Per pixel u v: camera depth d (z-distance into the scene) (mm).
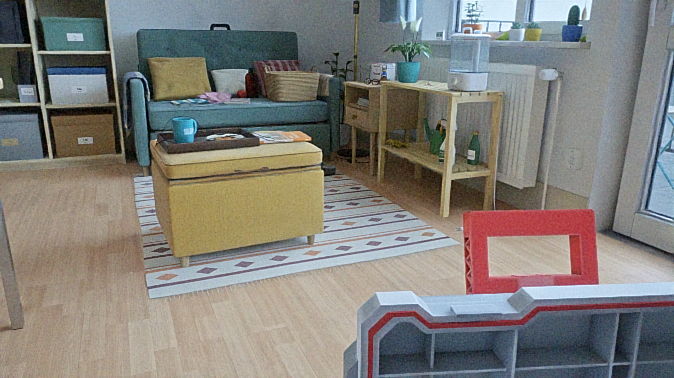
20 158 3278
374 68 3379
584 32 2434
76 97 3318
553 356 437
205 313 1621
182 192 1818
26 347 1429
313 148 2040
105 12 3526
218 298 1715
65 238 2201
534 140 2452
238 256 2035
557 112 2406
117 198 2754
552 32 2611
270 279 1856
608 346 426
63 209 2567
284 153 1966
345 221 2445
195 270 1907
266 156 1928
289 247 2130
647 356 438
